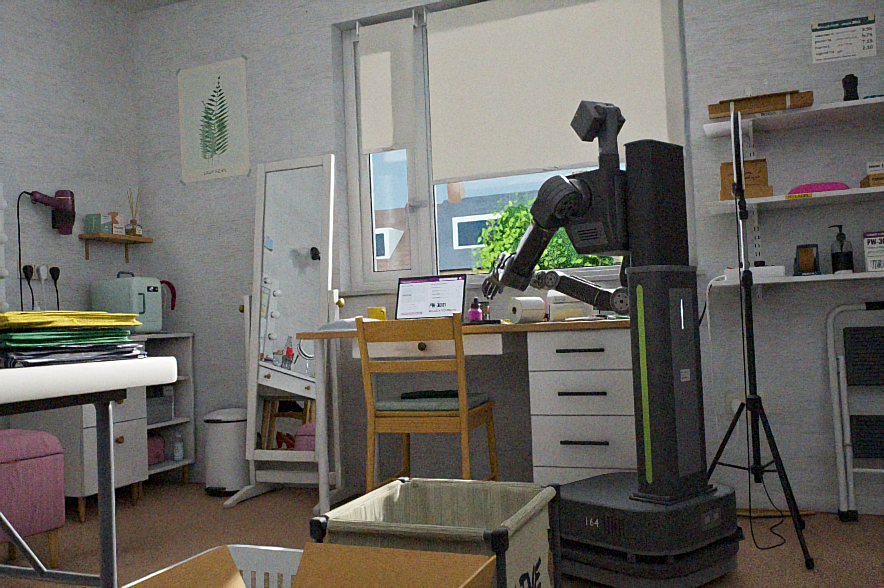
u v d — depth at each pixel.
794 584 2.140
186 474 3.903
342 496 3.368
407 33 3.606
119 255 4.008
